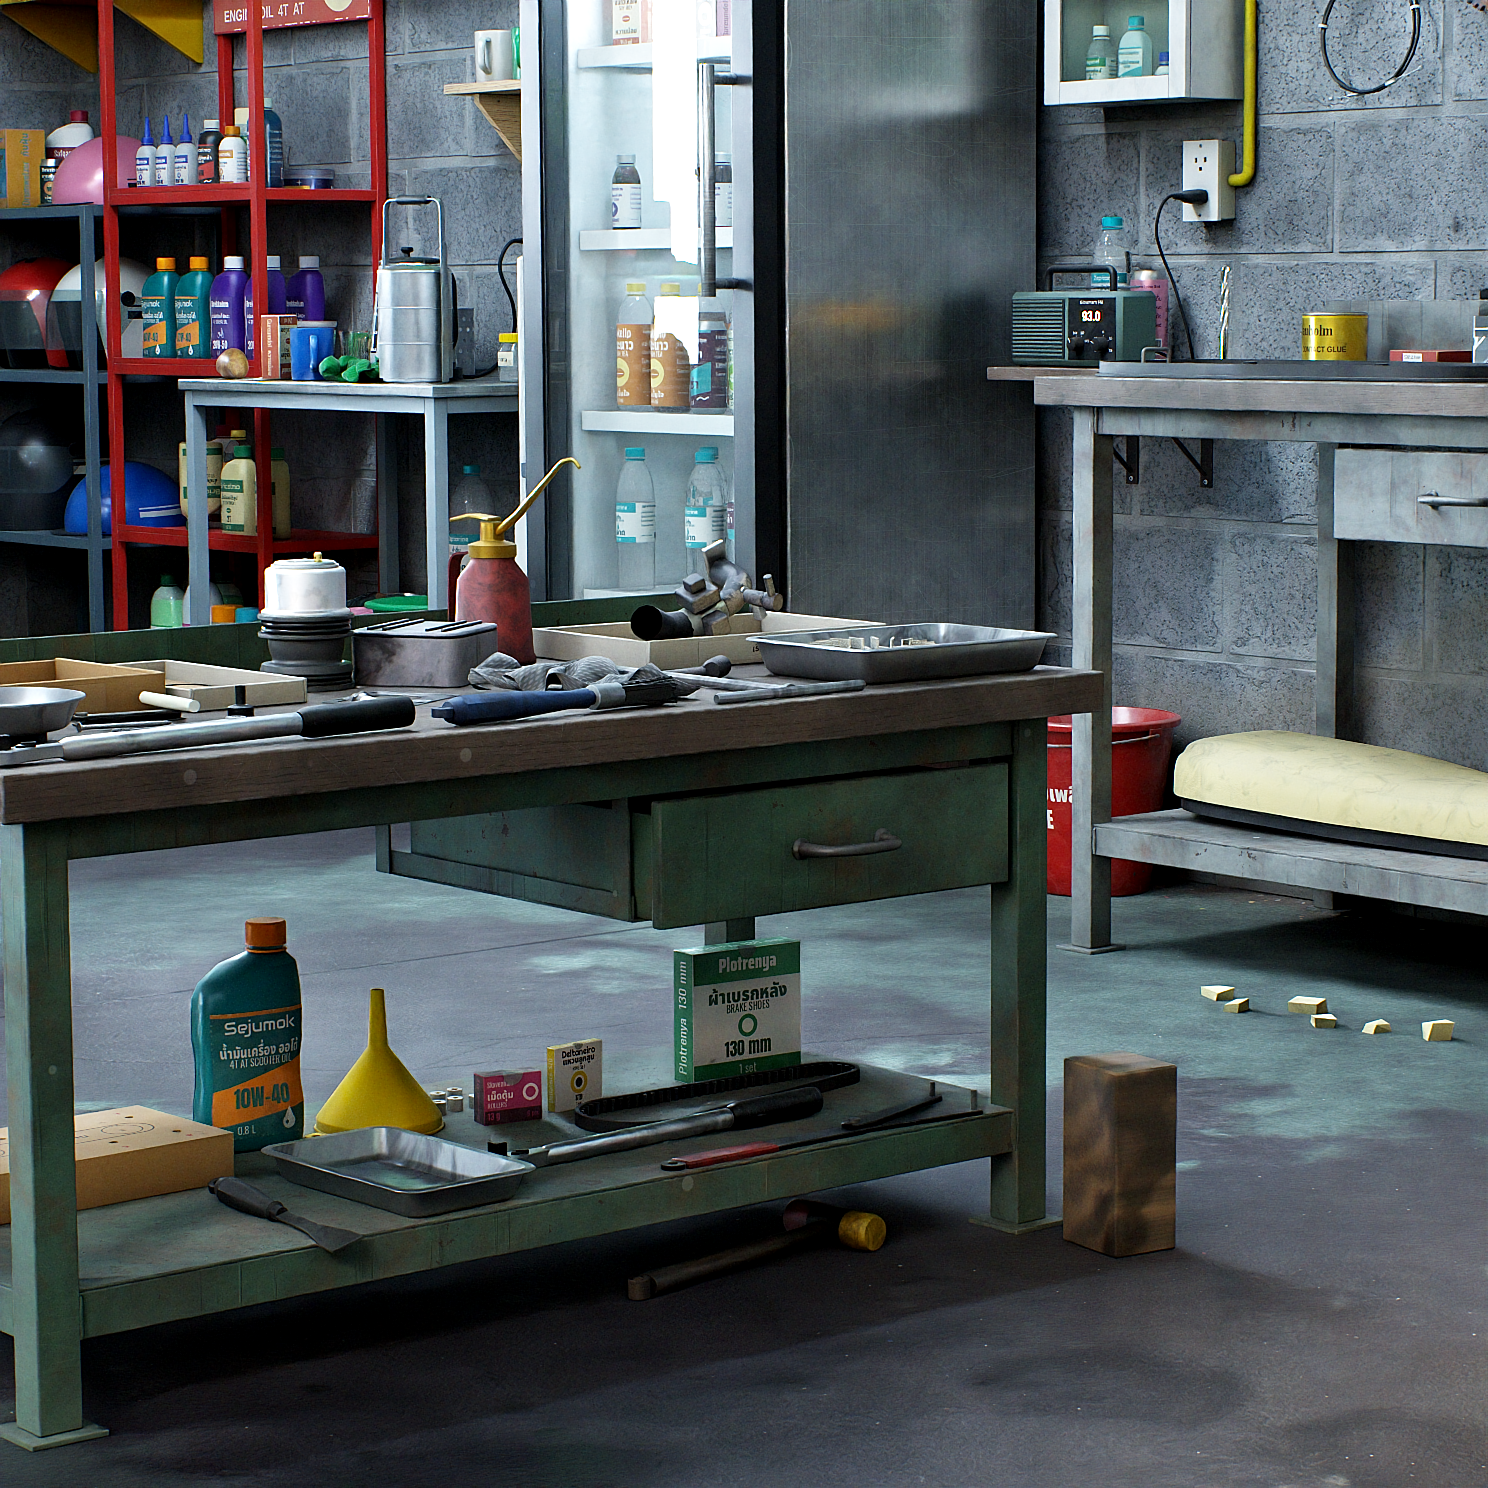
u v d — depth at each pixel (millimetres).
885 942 5396
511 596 3753
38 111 8356
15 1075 3044
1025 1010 3723
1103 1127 3628
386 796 3227
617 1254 3655
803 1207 3704
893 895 3599
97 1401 3179
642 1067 3943
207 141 7494
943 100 5847
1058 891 5798
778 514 5725
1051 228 6058
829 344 5744
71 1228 3062
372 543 7523
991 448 5974
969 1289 3520
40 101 8357
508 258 7191
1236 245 5753
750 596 3798
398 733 3208
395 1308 3465
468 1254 3323
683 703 3428
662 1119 3632
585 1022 4818
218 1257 3175
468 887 3645
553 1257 3645
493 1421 3117
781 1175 3546
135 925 5579
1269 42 5669
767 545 5701
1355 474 4860
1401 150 5488
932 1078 4463
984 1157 3714
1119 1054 3695
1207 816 5358
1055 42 5835
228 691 3398
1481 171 5379
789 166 5665
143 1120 3495
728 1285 3539
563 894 3526
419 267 6672
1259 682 5786
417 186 7404
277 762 3102
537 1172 3475
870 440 5813
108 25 7676
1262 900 5747
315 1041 4705
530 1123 3680
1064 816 5760
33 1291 3049
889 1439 3061
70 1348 3071
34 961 3020
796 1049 3921
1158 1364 3271
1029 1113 3738
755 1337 3362
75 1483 2960
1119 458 5934
